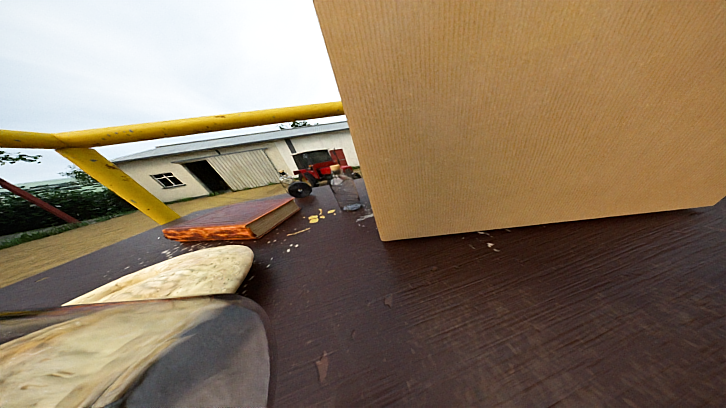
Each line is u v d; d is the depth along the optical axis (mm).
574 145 83
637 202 104
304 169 5057
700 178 94
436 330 66
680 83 69
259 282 112
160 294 73
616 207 106
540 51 62
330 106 393
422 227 117
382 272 102
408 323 71
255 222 183
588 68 65
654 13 57
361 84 68
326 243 148
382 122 77
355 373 58
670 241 89
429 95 71
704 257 77
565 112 75
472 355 57
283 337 74
